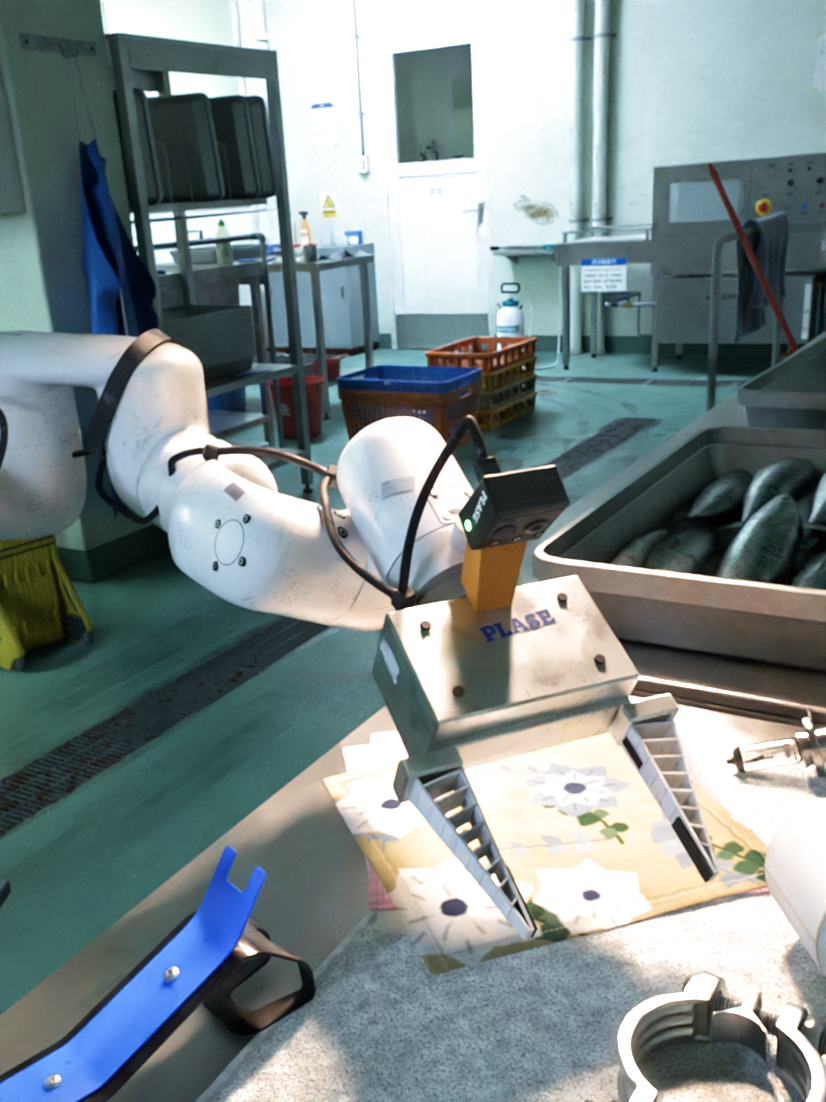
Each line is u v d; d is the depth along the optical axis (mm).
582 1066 520
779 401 1599
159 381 869
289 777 2524
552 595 633
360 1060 530
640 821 700
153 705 2926
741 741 805
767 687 882
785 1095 501
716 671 915
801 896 549
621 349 8036
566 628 617
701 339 6887
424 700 572
